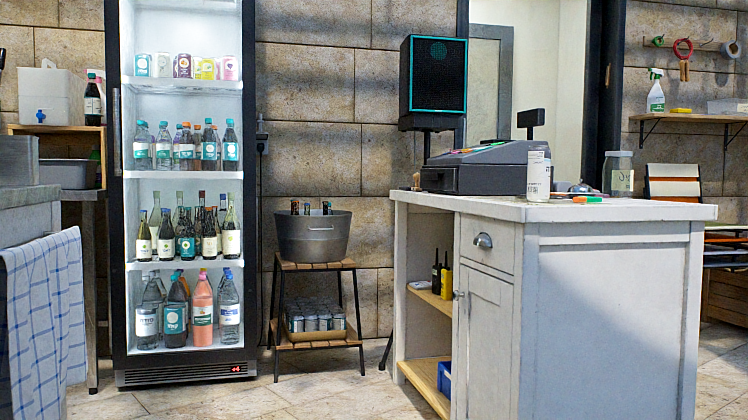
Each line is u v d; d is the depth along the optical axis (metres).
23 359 0.885
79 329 1.172
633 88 3.459
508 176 1.868
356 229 3.084
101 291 2.781
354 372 2.619
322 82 2.979
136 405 2.227
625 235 1.446
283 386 2.440
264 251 2.968
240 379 2.516
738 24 3.619
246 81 2.342
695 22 3.535
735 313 3.357
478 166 1.838
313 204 3.015
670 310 1.514
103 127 2.428
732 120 3.454
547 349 1.427
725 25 3.594
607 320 1.466
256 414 2.156
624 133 3.466
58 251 1.062
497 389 1.533
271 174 2.947
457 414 1.787
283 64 2.922
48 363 0.984
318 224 2.502
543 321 1.418
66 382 1.156
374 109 3.060
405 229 2.423
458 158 1.860
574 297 1.436
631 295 1.479
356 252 3.093
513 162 1.882
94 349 2.313
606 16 3.502
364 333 3.139
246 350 2.424
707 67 3.583
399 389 2.420
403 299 2.444
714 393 2.413
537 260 1.383
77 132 2.542
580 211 1.380
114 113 2.170
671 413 1.540
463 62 2.663
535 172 1.429
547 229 1.388
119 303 2.282
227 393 2.357
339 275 2.970
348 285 3.096
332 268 2.541
